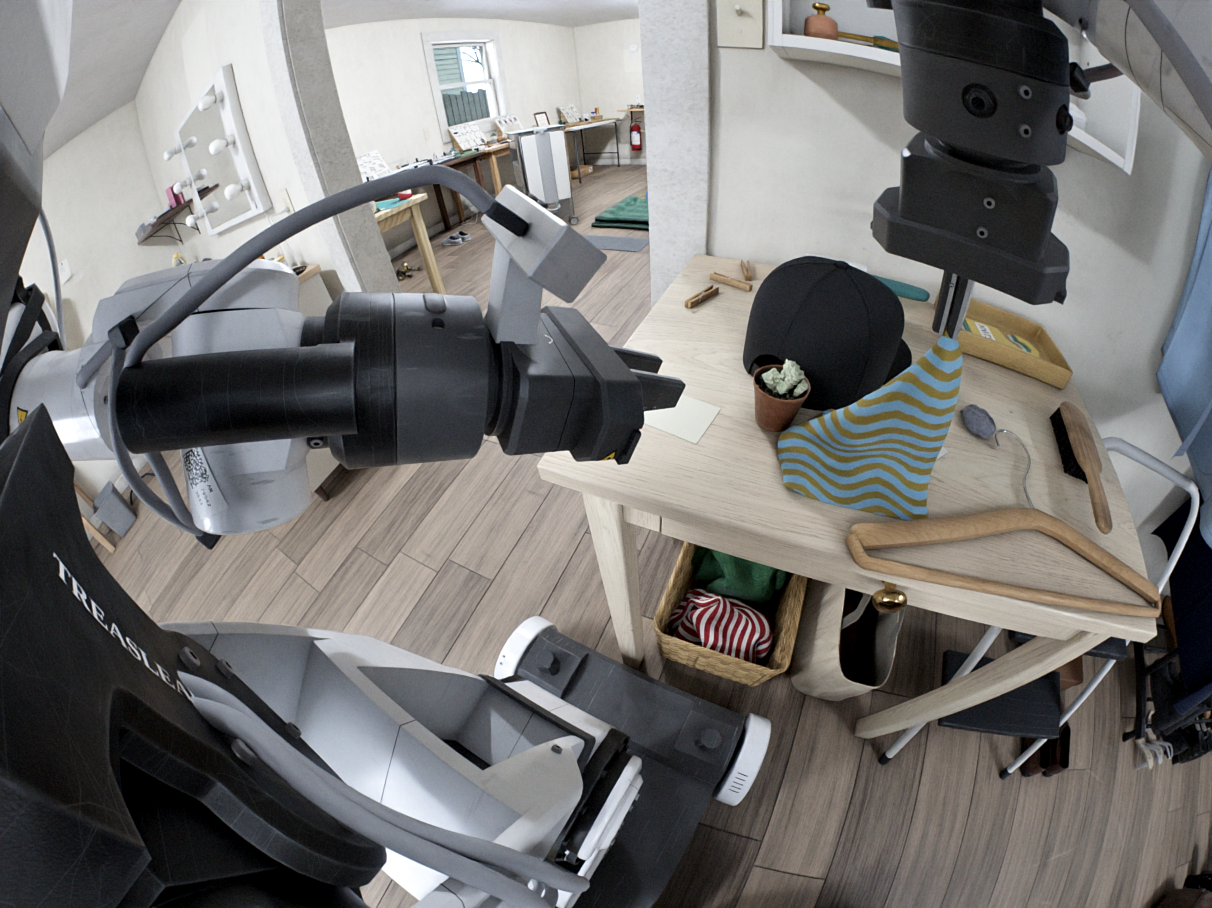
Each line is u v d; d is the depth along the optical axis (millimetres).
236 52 534
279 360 113
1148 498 500
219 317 115
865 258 590
